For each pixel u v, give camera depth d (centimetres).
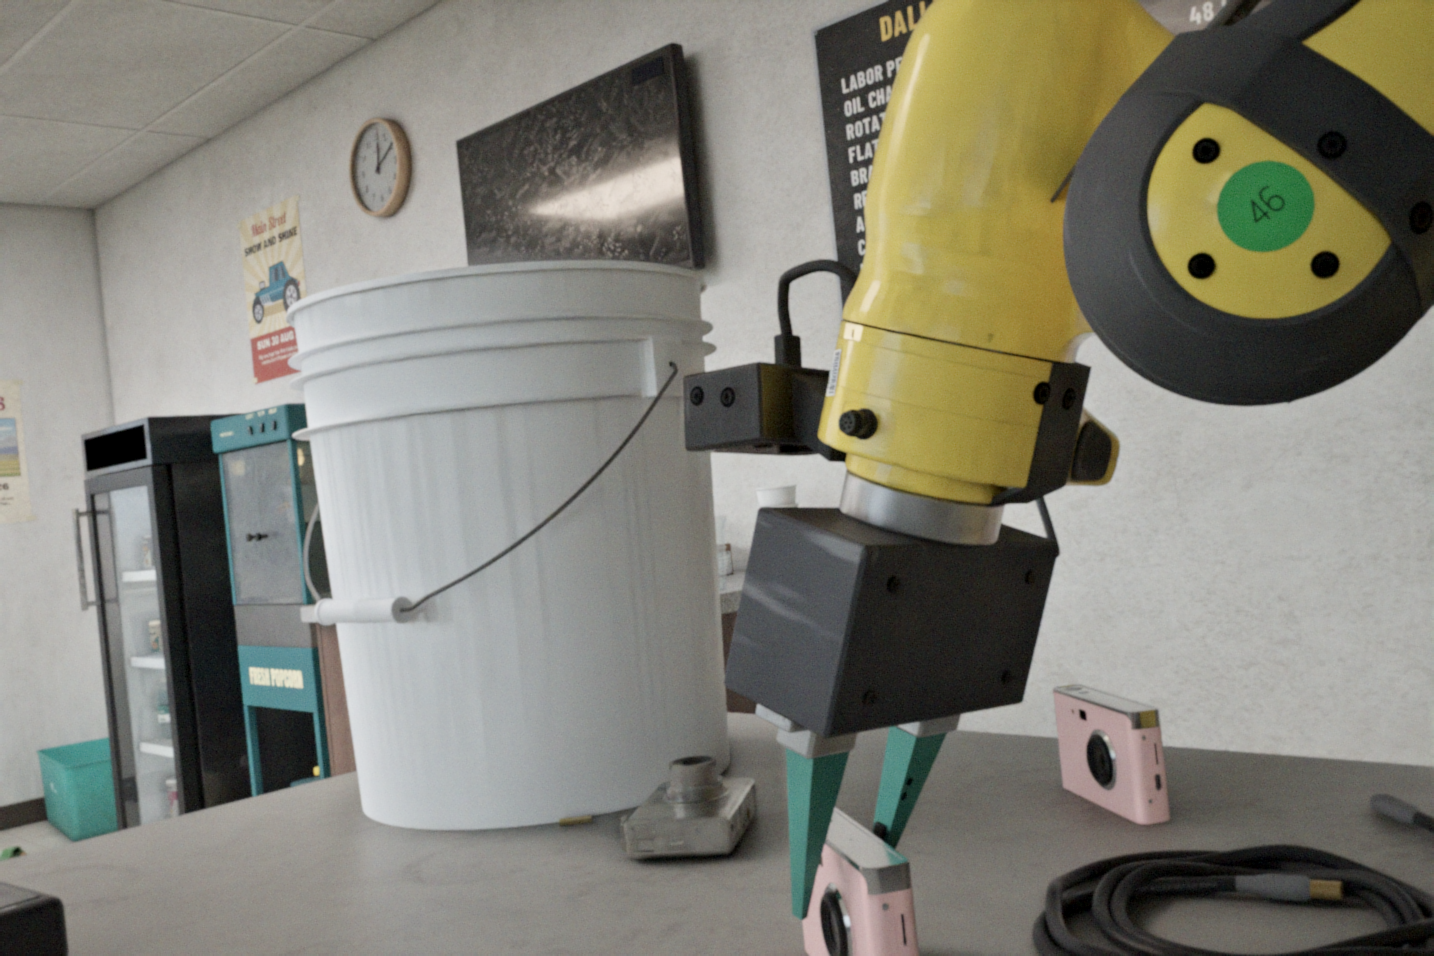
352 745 333.9
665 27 316.7
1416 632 206.5
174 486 406.2
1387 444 207.7
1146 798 70.0
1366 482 210.3
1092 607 246.3
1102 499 243.3
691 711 89.0
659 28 318.2
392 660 85.2
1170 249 34.7
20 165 503.7
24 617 547.2
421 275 81.9
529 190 344.5
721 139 306.0
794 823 49.9
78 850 89.1
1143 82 36.4
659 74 306.6
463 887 71.2
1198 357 35.8
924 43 45.8
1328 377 35.6
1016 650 52.4
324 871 77.4
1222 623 228.7
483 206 359.4
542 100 351.9
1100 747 72.7
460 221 382.5
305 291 449.7
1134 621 240.4
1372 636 211.3
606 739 84.4
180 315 522.8
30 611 549.0
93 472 436.6
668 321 89.1
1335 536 214.3
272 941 65.3
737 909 63.0
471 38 372.6
